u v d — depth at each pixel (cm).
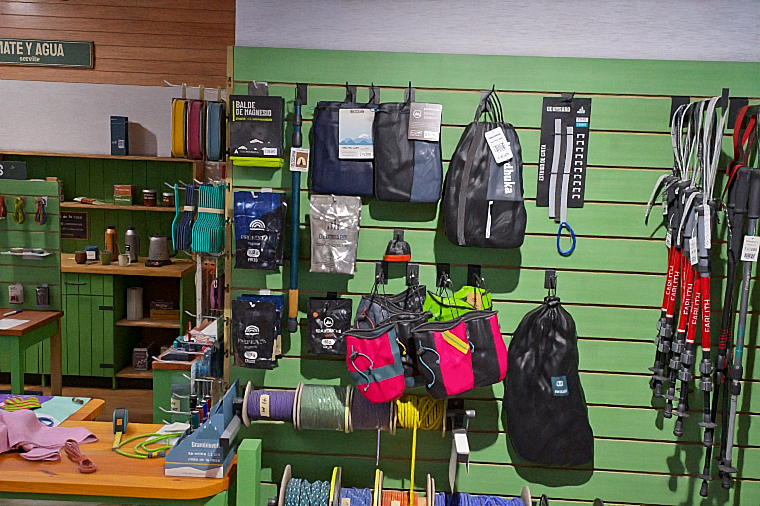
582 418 218.8
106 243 564.6
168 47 573.6
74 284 537.7
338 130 213.2
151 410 514.6
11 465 212.3
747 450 225.8
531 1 213.0
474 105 215.5
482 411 227.6
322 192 216.0
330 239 206.0
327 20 216.0
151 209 566.6
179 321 558.3
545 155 215.6
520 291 222.2
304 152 210.4
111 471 210.3
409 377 204.6
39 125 585.7
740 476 226.9
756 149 213.9
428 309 209.9
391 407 208.2
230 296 226.1
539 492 230.3
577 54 214.4
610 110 214.1
